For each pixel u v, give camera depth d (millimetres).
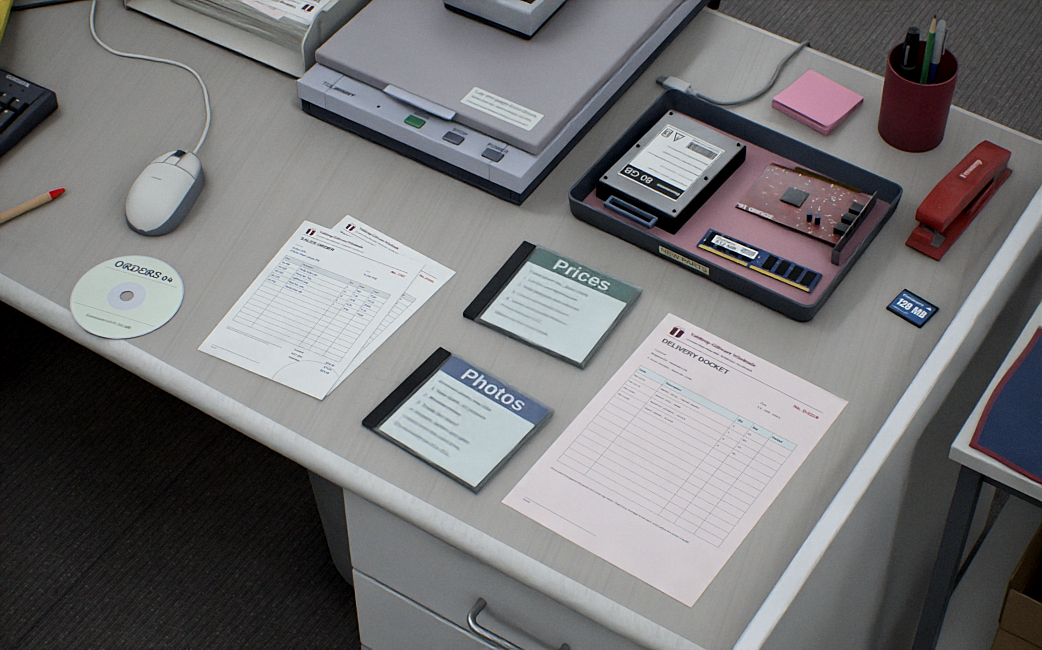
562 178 2112
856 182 2091
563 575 1749
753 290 1968
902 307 1976
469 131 2091
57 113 2186
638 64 2201
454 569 1846
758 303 1984
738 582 1744
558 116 2079
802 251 2026
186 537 2655
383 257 2025
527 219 2067
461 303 1982
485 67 2136
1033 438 1858
